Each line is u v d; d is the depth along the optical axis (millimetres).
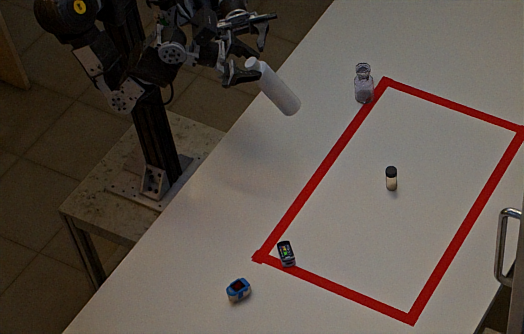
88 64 2470
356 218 2647
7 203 3619
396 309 2502
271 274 2548
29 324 3360
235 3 2539
